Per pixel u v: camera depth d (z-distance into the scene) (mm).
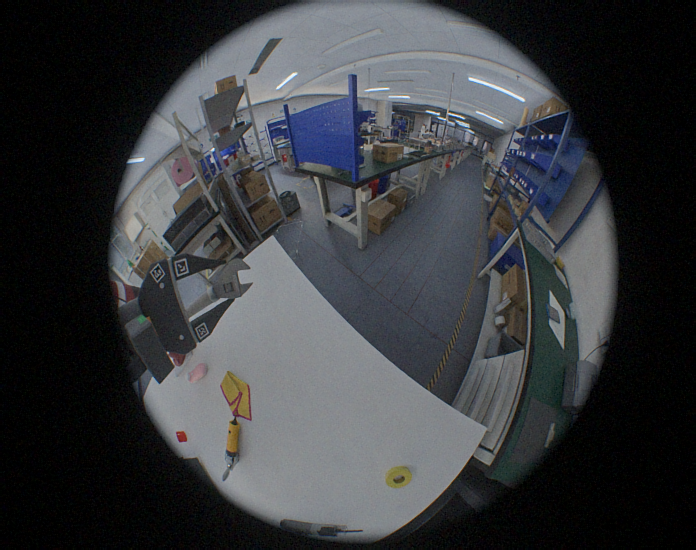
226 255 1305
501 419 186
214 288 139
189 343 73
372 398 307
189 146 448
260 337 389
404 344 1010
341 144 695
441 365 886
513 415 154
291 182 2862
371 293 1268
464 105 2718
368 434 242
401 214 1955
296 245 1613
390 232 1725
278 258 589
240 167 1058
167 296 53
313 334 412
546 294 341
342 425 258
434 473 131
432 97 3207
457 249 1582
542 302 323
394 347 1000
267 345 377
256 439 179
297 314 448
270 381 311
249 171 1522
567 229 405
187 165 473
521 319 651
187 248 767
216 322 124
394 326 1096
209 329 109
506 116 1562
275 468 128
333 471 160
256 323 416
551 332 234
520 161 1231
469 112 3328
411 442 217
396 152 1060
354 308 1189
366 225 1343
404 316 1142
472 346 935
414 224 1829
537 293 353
